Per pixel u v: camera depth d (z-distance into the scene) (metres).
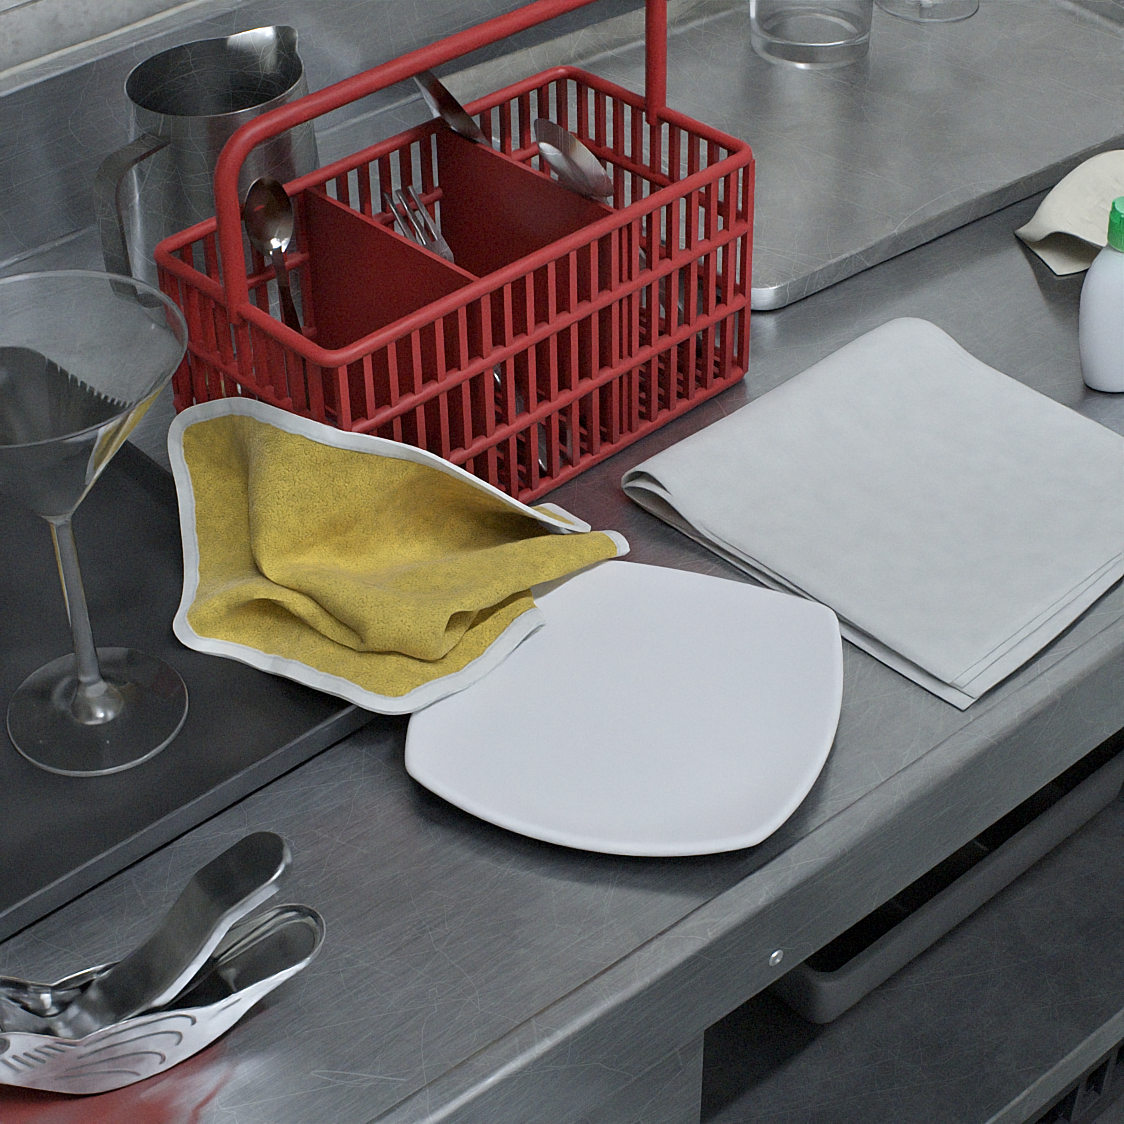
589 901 0.808
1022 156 1.242
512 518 0.976
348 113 1.281
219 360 0.930
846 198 1.202
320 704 0.887
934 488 0.991
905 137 1.258
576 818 0.827
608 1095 0.790
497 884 0.815
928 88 1.309
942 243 1.172
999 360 1.083
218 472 0.961
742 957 0.805
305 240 0.995
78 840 0.827
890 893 0.862
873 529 0.969
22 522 0.983
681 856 0.825
